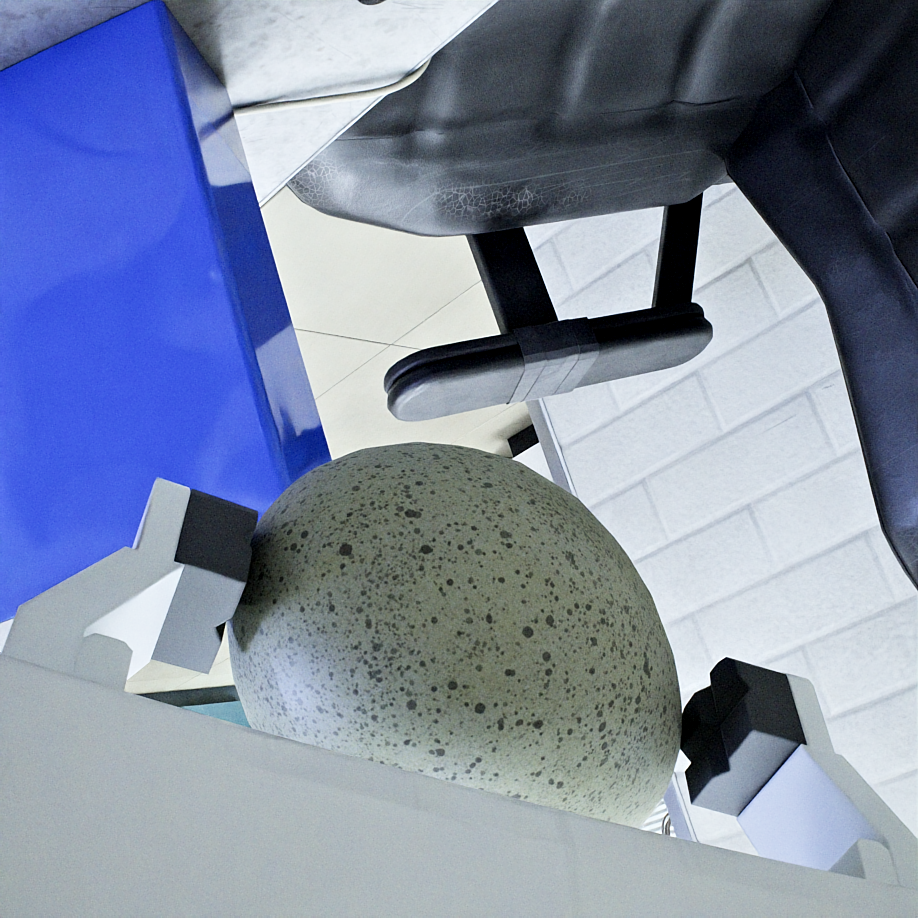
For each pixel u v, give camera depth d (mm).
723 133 1117
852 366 1066
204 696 5116
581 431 1697
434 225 1088
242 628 167
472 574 158
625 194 1129
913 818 1366
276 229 2043
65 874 103
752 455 1528
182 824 112
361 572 157
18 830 104
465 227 1102
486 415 3163
